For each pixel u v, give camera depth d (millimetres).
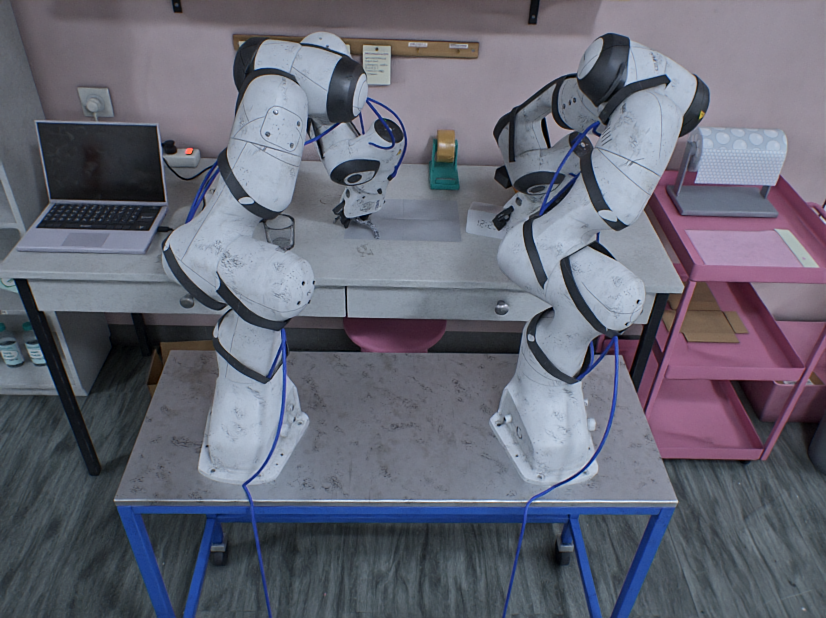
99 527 1957
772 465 2216
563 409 1208
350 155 1478
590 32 1888
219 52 1912
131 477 1188
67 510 1997
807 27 1884
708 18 1868
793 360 1966
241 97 1057
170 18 1856
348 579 1859
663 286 1653
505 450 1261
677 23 1875
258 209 1047
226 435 1176
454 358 1453
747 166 1907
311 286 1065
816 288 2424
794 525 2041
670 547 1969
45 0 1826
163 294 1684
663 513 1207
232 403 1189
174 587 1824
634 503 1187
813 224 1918
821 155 2115
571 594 1847
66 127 1741
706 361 1985
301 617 1773
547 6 1846
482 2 1838
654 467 1244
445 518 1784
